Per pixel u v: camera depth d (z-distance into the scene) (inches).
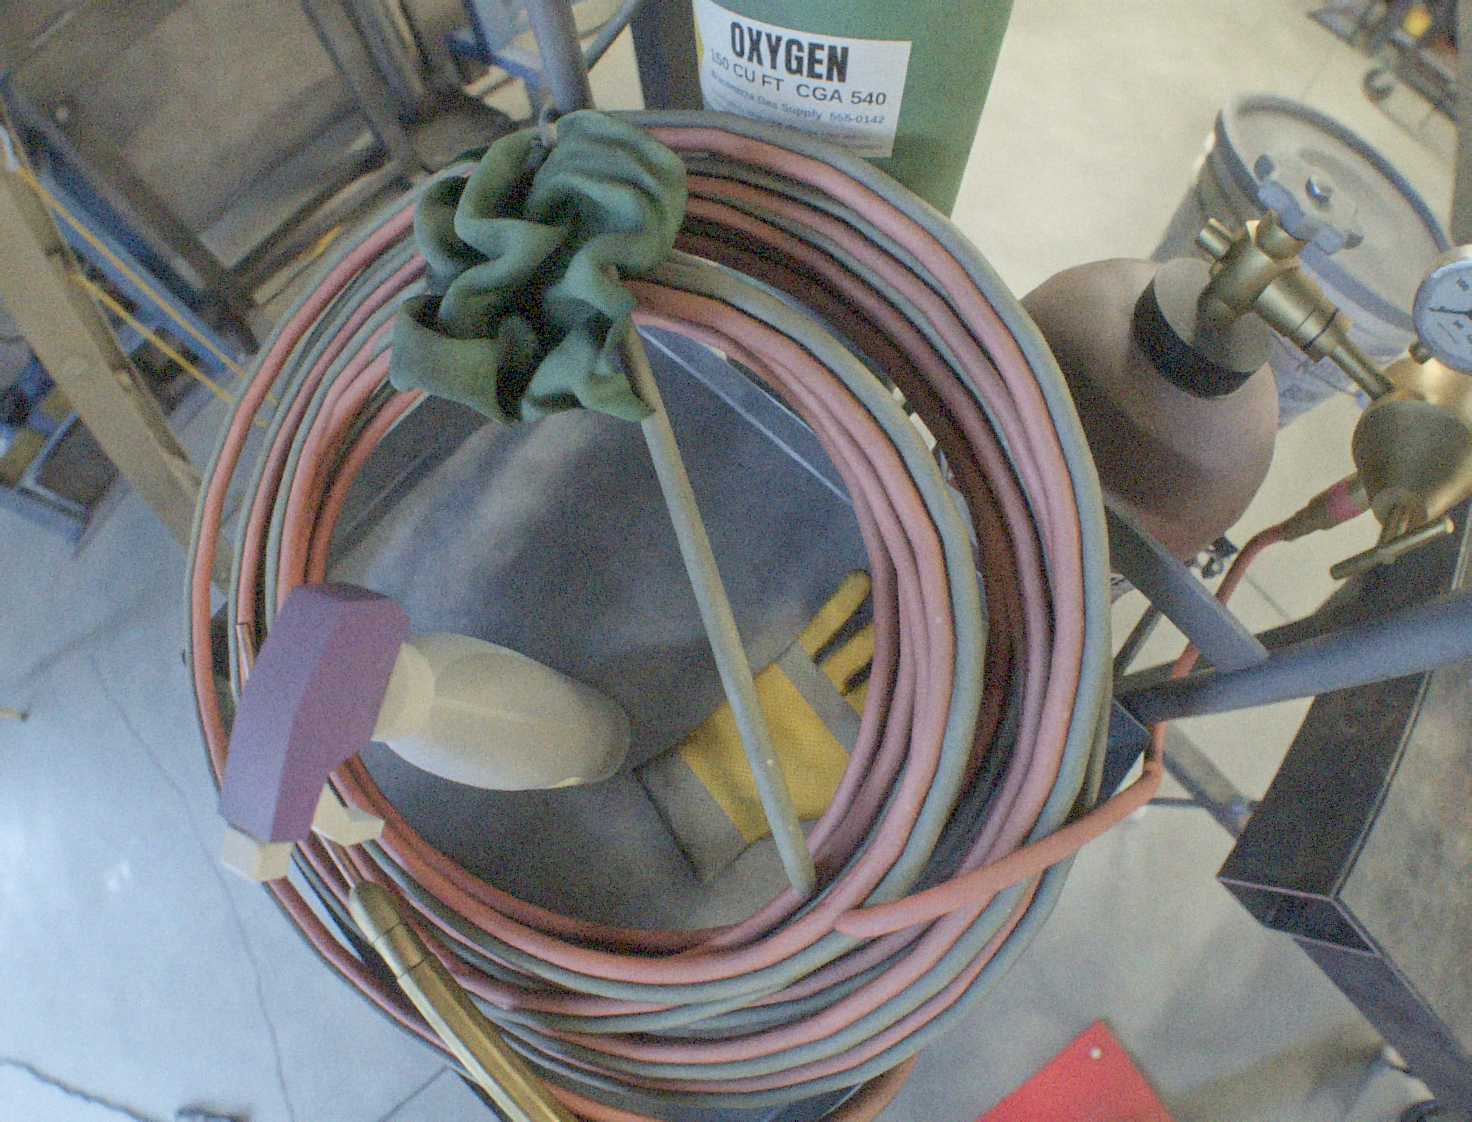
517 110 75.04
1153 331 11.21
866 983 10.32
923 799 10.09
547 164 9.82
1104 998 40.82
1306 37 83.84
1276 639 21.84
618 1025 11.25
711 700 16.59
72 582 57.38
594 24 81.88
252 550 13.84
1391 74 68.44
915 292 10.66
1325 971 12.50
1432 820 10.25
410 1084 41.27
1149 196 65.44
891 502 10.40
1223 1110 36.01
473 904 11.92
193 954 44.55
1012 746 10.71
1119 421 11.87
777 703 15.80
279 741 5.87
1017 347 9.70
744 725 9.95
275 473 13.89
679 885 15.21
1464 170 22.91
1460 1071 8.54
